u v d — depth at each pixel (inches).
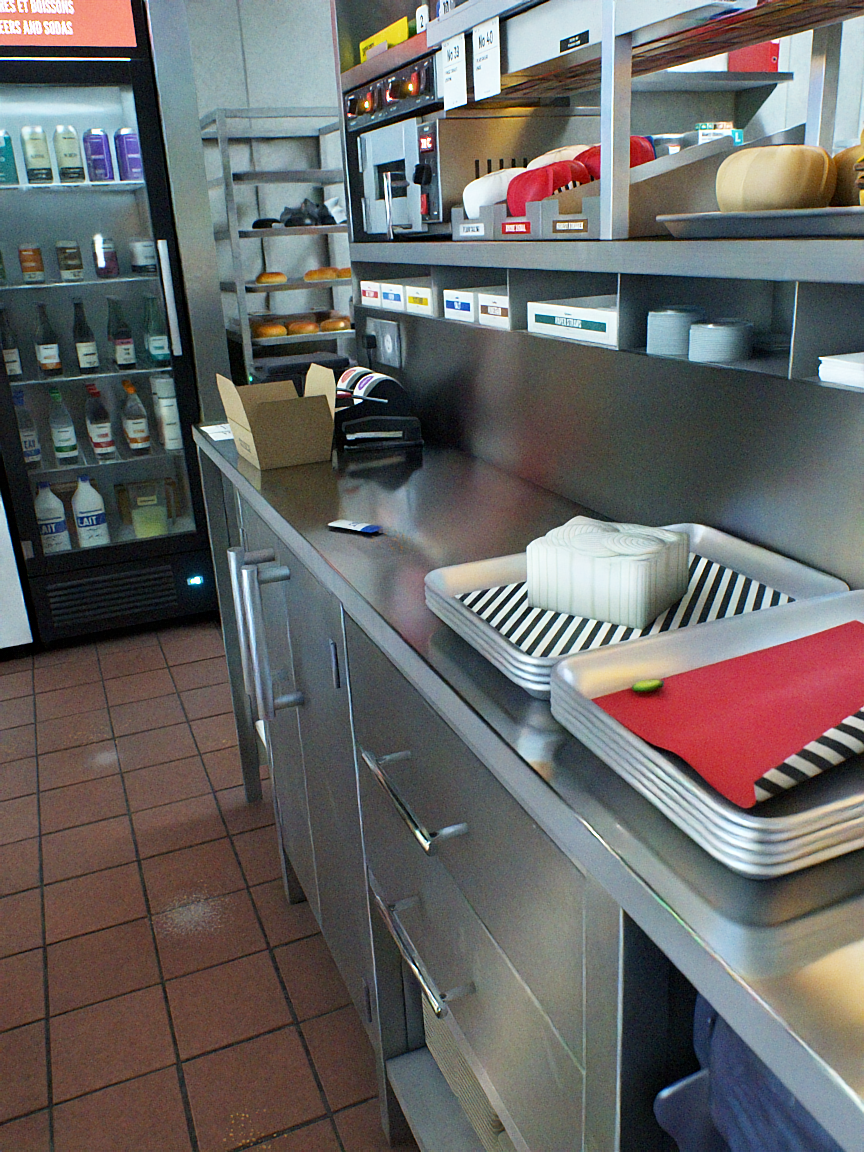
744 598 35.15
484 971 34.53
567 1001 27.98
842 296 34.98
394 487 56.38
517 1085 33.40
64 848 85.45
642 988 24.77
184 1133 57.66
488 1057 35.89
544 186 51.67
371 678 41.73
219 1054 63.09
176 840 85.68
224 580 83.15
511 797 29.33
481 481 56.64
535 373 53.17
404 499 53.81
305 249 146.87
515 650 29.93
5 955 72.94
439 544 45.98
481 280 65.72
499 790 30.01
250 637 54.31
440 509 51.57
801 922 20.57
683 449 41.88
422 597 39.58
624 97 42.60
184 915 76.17
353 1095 59.56
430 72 59.30
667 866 22.56
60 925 75.82
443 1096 51.26
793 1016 18.21
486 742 29.66
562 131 63.19
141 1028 65.49
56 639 130.70
